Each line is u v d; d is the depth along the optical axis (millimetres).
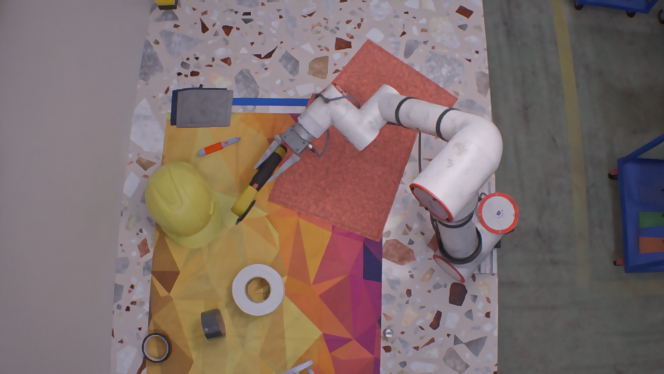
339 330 1600
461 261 1349
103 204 1544
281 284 1579
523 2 2837
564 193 2586
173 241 1661
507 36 2785
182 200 1524
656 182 2446
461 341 1591
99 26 1442
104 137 1535
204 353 1583
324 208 1681
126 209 1686
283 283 1610
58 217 1264
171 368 1571
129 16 1661
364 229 1665
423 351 1585
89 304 1441
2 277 1005
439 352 1584
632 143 2648
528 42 2778
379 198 1687
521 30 2795
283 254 1652
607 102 2700
